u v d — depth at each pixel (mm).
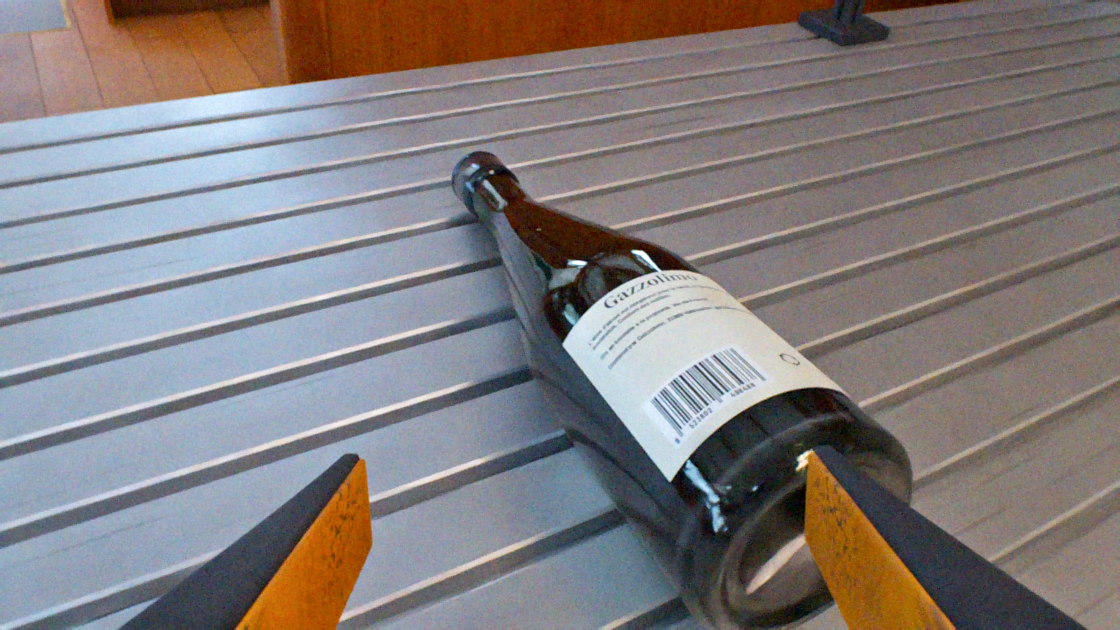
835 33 742
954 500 333
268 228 440
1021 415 376
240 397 343
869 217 519
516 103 592
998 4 895
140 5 2604
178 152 494
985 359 415
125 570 276
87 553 280
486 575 299
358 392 351
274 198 463
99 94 2179
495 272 427
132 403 335
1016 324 431
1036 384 394
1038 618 99
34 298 380
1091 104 687
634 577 292
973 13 859
